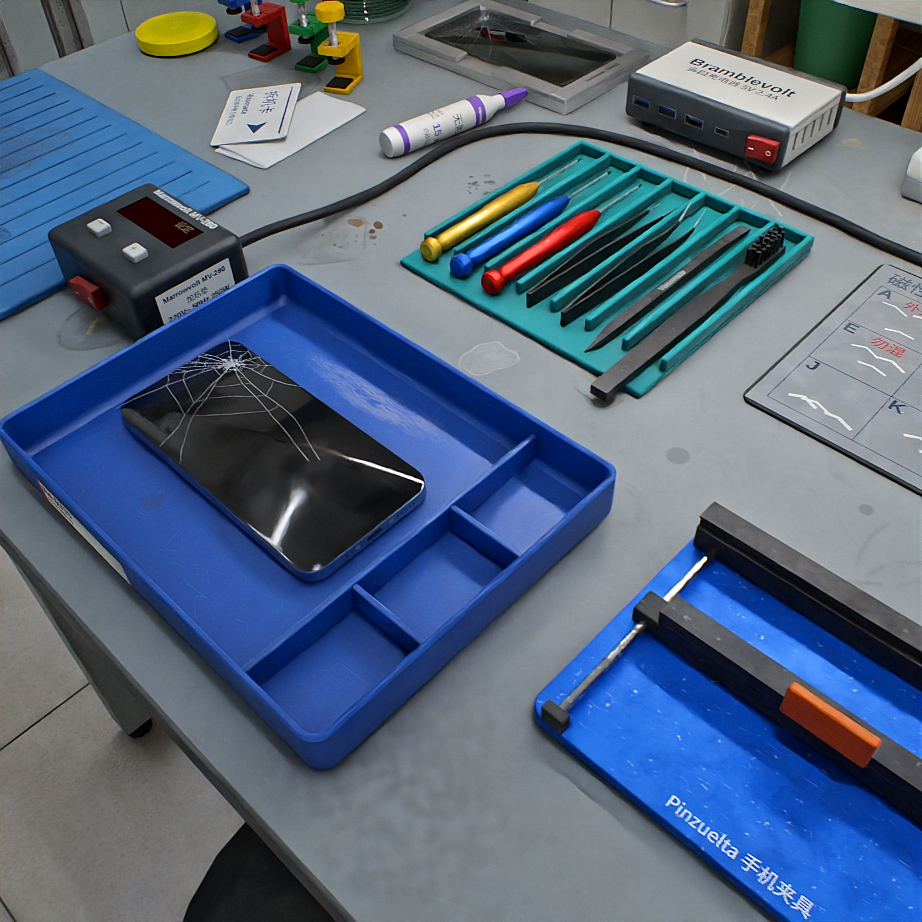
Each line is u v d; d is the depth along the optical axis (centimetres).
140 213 51.1
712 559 37.8
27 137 65.0
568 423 44.5
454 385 44.2
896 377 45.7
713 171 58.9
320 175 61.0
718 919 29.2
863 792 31.0
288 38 73.9
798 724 31.9
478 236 53.4
